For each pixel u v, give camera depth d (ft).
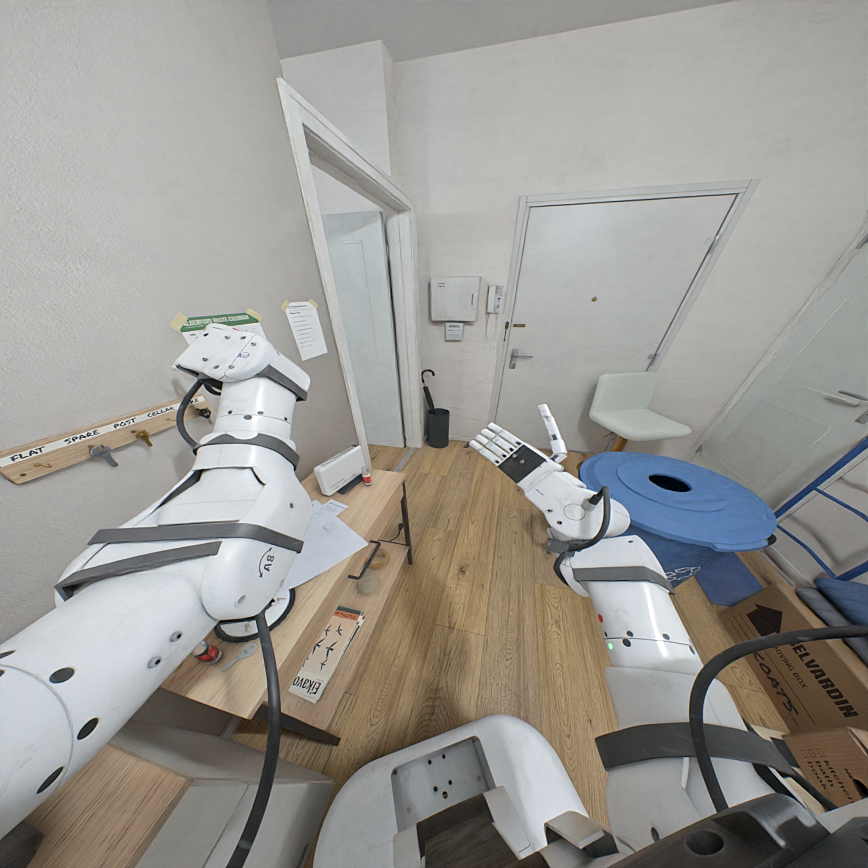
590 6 3.576
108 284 1.518
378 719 3.027
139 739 1.419
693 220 4.777
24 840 0.812
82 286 1.430
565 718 3.030
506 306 6.204
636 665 0.848
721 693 0.772
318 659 2.989
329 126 2.769
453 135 4.781
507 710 3.090
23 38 1.159
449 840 1.311
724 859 0.173
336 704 2.689
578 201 4.917
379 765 2.055
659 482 4.420
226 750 2.058
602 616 1.005
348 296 5.971
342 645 3.109
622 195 4.754
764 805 0.180
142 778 0.982
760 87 3.851
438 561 4.830
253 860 1.482
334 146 2.894
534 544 5.156
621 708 0.821
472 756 2.383
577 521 1.175
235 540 0.698
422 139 4.894
